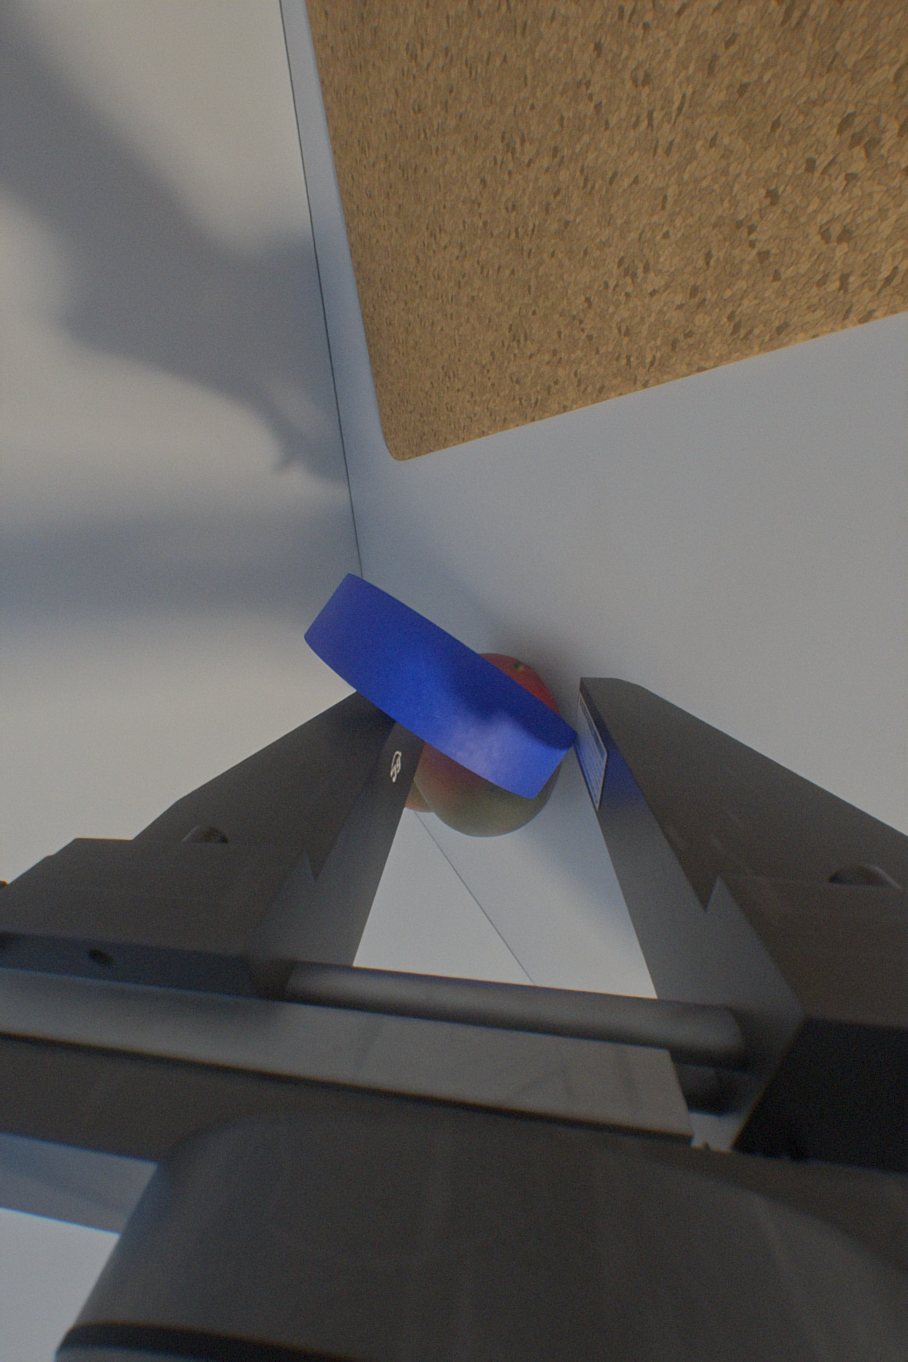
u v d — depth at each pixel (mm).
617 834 74
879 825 54
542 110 137
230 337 292
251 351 303
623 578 181
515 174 152
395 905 565
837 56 87
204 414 306
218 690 438
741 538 137
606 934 307
